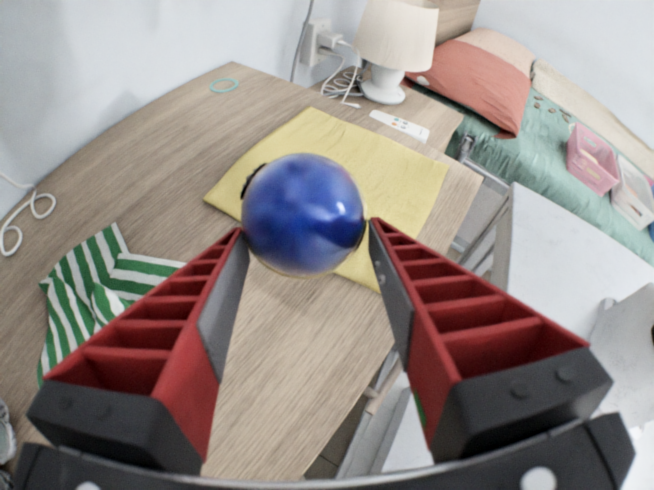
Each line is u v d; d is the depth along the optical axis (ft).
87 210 1.019
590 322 0.949
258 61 2.003
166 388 0.189
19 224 0.931
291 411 0.762
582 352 0.184
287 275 0.464
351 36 2.748
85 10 0.814
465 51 3.541
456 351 0.229
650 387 0.588
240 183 1.148
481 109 3.049
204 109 1.425
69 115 1.076
